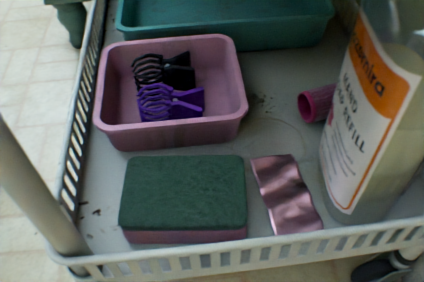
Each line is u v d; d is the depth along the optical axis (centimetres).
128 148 34.2
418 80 18.0
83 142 35.0
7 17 75.3
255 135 36.5
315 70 42.6
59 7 60.0
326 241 29.4
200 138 34.3
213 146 35.7
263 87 40.8
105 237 29.7
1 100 59.3
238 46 43.5
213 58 41.1
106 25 48.9
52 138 54.0
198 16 49.4
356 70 23.0
